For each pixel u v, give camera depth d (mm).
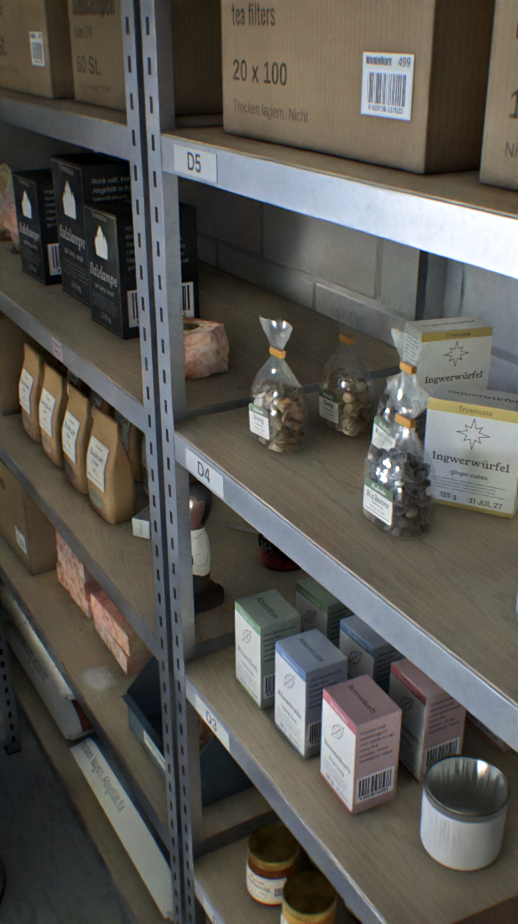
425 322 1231
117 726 1868
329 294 1679
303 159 870
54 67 1486
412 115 774
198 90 1236
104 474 1745
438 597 867
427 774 1074
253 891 1483
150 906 1987
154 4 1006
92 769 2237
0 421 2235
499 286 1307
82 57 1391
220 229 1986
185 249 1554
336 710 1112
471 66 762
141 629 1508
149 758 1787
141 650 1997
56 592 2303
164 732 1509
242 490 1074
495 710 754
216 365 1401
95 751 2262
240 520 1794
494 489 996
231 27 998
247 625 1283
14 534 2430
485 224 649
